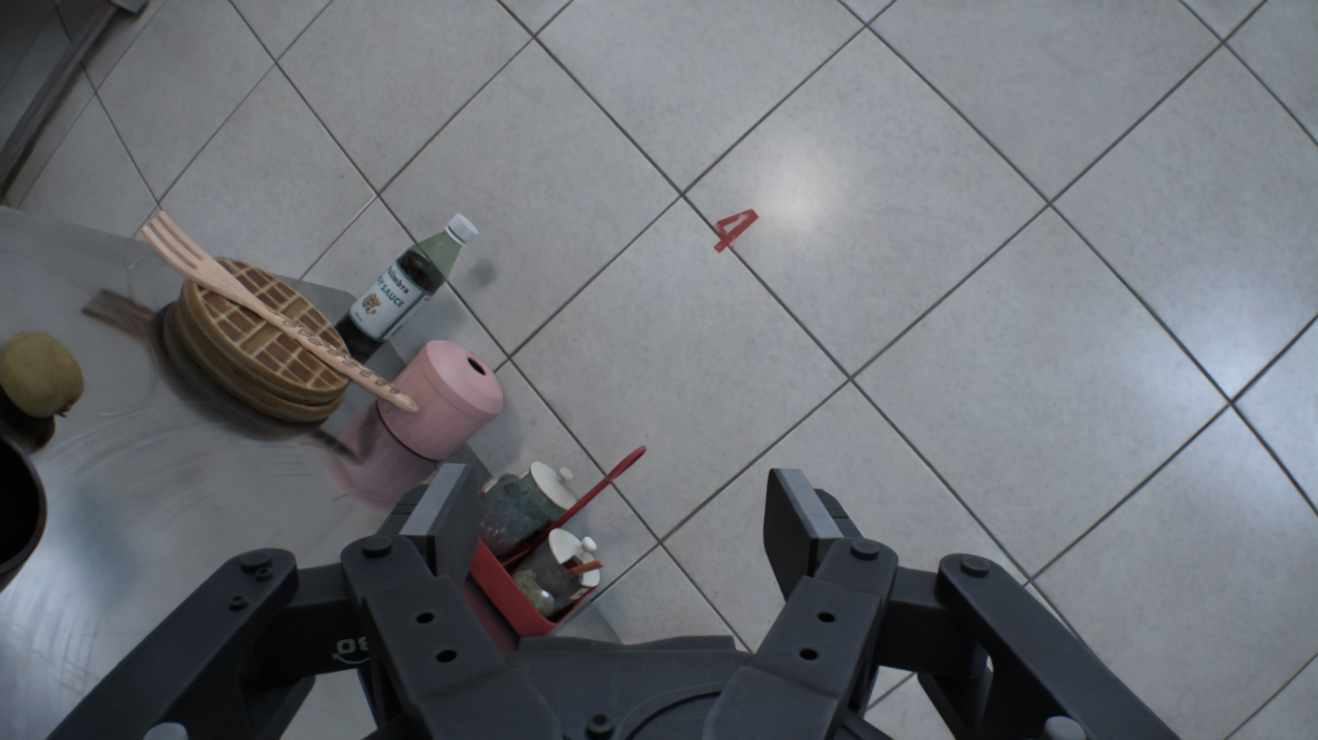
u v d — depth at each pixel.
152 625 0.347
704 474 0.805
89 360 0.435
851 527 0.139
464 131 0.879
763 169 0.801
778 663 0.082
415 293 0.768
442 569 0.125
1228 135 0.697
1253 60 0.690
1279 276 0.683
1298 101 0.679
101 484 0.380
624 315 0.829
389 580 0.103
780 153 0.797
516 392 0.855
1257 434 0.686
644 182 0.829
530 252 0.856
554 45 0.858
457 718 0.067
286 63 0.943
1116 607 0.710
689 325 0.813
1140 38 0.718
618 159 0.837
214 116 0.968
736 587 0.794
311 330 0.657
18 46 1.099
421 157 0.891
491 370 0.797
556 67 0.857
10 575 0.240
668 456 0.814
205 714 0.079
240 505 0.470
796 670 0.080
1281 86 0.683
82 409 0.403
